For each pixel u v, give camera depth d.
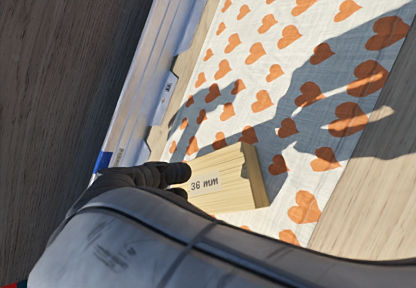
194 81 0.327
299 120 0.195
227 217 0.228
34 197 0.357
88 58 0.345
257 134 0.224
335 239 0.157
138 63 0.346
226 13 0.307
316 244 0.165
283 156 0.198
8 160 0.315
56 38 0.307
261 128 0.222
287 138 0.199
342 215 0.158
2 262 0.356
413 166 0.137
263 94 0.230
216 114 0.275
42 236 0.388
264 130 0.219
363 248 0.145
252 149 0.209
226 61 0.284
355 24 0.179
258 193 0.184
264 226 0.197
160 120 0.371
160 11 0.343
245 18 0.276
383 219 0.141
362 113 0.161
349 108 0.168
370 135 0.156
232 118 0.254
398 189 0.139
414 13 0.152
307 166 0.181
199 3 0.364
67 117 0.352
